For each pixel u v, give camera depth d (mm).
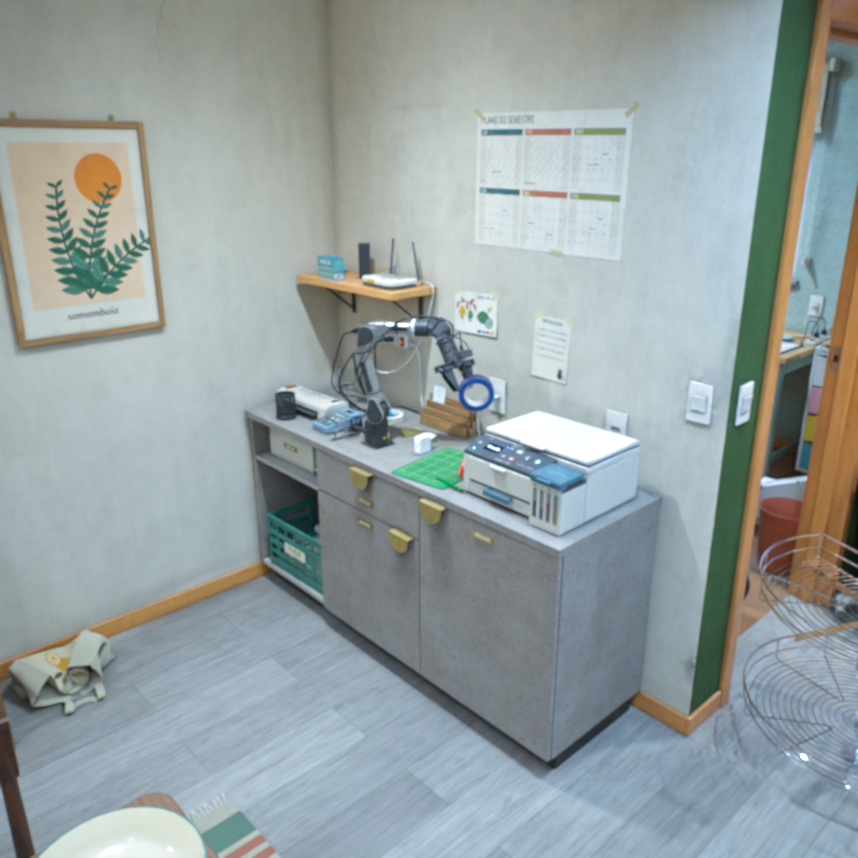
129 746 2467
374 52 2871
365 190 3083
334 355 3444
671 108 2082
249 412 3150
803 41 1943
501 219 2601
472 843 2119
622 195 2247
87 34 2474
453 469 2572
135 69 2596
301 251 3201
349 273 3214
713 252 2086
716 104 1992
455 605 2441
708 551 2302
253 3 2815
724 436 2181
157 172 2727
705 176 2055
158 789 2300
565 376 2547
